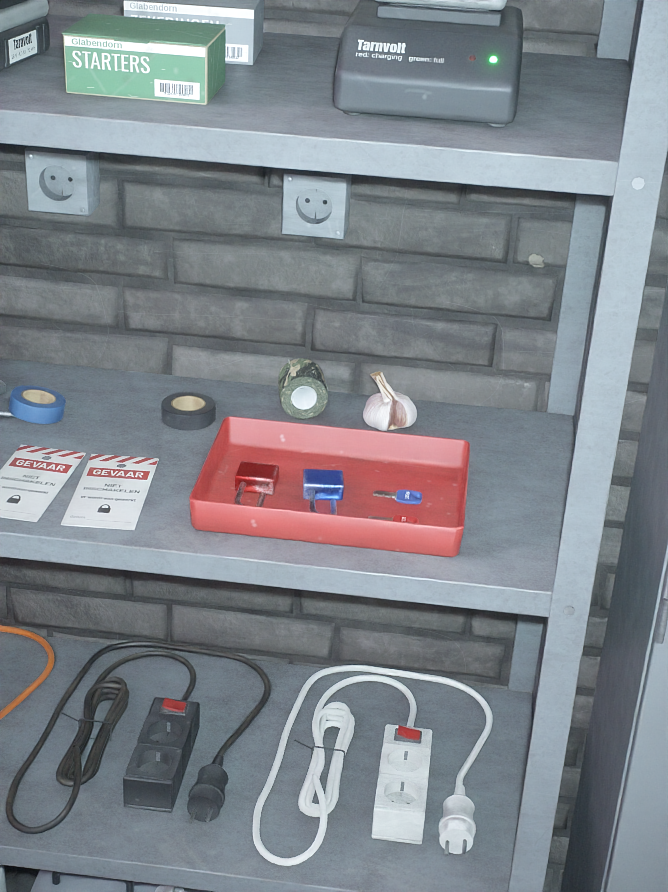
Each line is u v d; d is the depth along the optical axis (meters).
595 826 1.618
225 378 1.613
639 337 1.531
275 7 1.409
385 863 1.481
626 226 1.070
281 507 1.341
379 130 1.096
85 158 1.458
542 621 1.703
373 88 1.109
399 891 1.447
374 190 1.486
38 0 1.236
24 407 1.455
